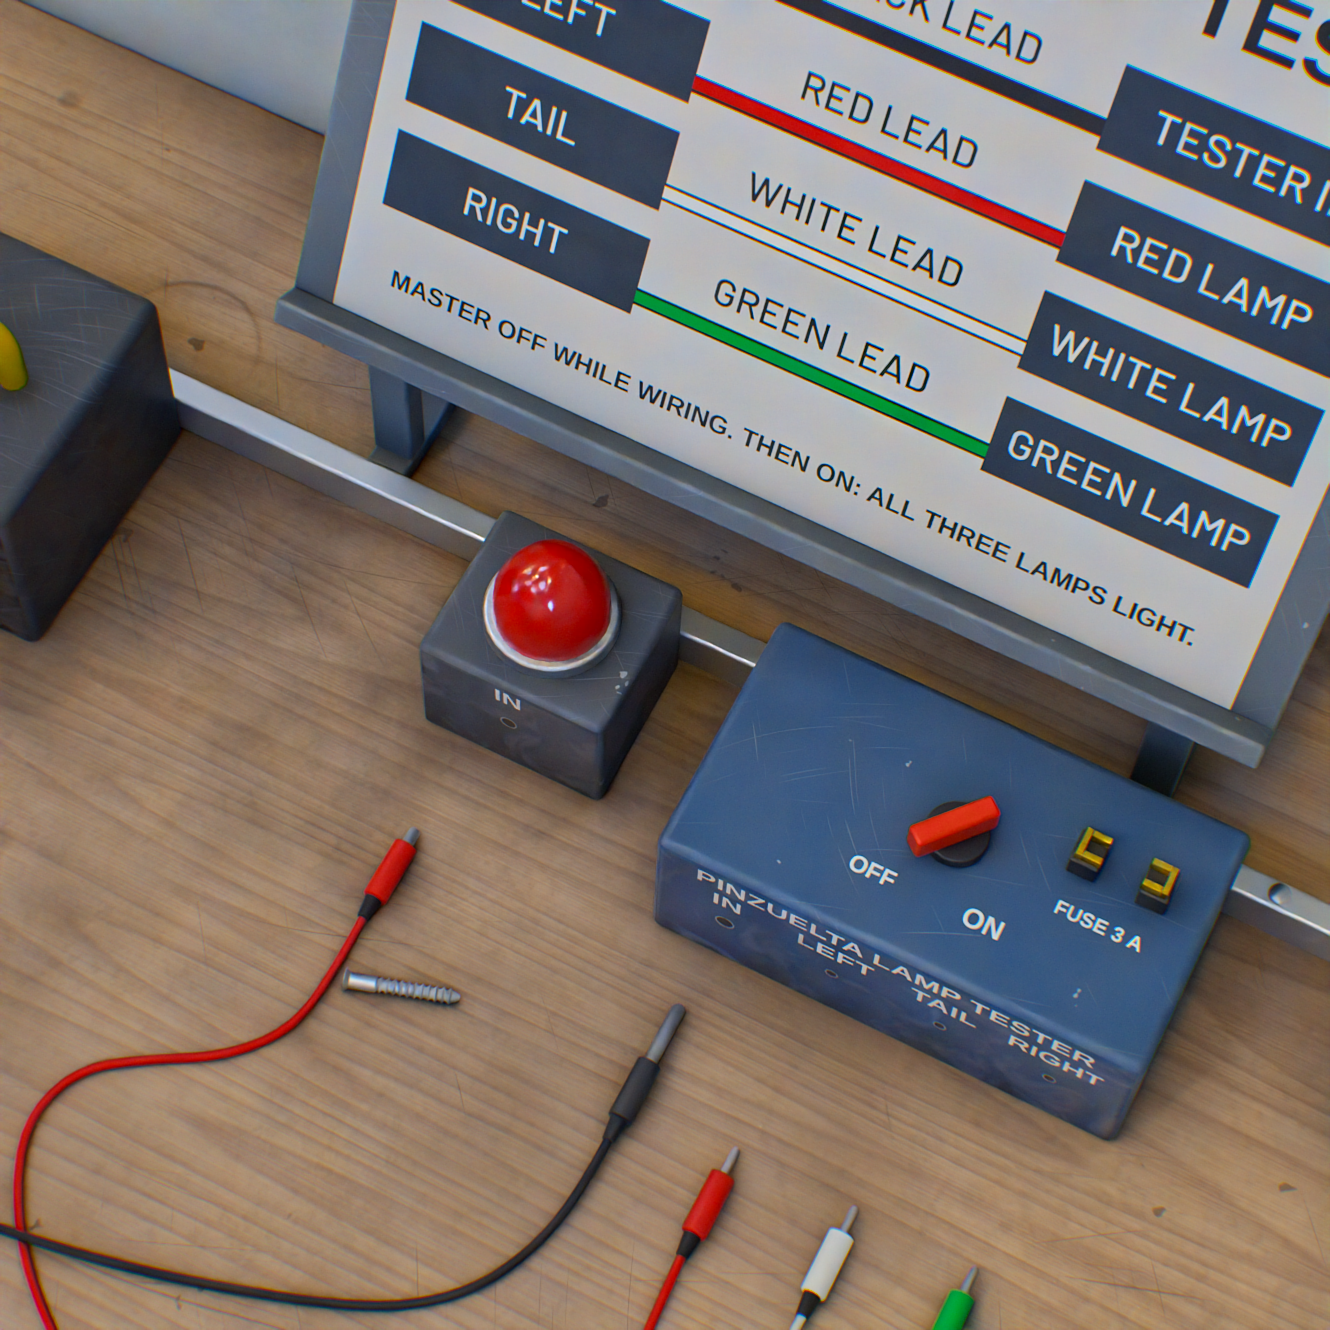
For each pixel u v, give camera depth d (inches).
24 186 61.90
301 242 61.50
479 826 55.86
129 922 54.80
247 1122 53.19
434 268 53.58
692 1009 54.40
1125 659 51.95
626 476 53.32
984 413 50.83
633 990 54.53
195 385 58.70
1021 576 51.98
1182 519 50.35
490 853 55.63
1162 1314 52.19
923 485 51.89
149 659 57.18
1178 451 49.82
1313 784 56.80
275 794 56.02
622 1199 52.79
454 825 55.86
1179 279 48.46
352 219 53.76
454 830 55.81
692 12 49.52
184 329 60.48
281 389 59.93
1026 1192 53.08
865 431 51.83
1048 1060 51.82
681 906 53.82
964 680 57.54
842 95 49.20
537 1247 52.25
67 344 55.10
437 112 52.14
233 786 56.06
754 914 52.65
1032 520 51.41
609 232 51.94
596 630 53.79
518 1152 53.11
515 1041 54.02
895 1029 53.76
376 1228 52.42
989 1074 53.43
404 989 54.11
